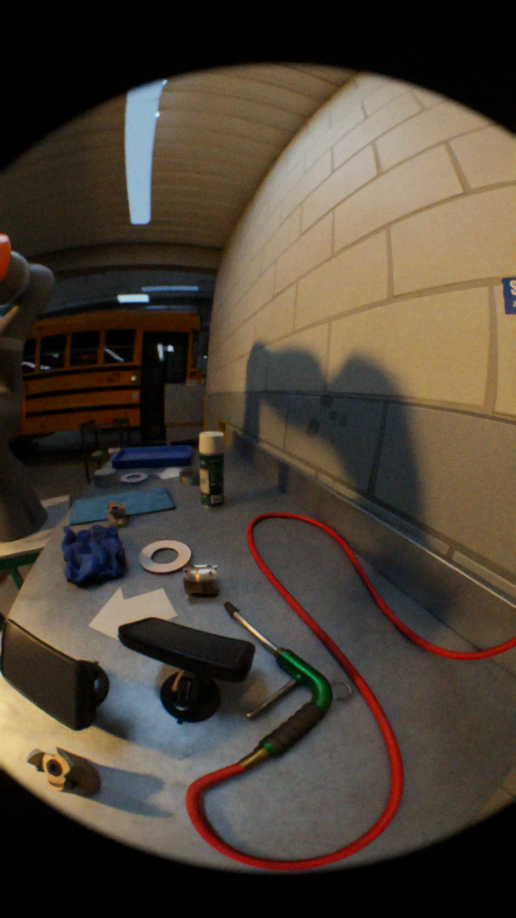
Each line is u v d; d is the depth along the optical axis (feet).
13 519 1.362
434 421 1.085
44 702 0.233
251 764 0.332
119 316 10.513
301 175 1.620
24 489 1.533
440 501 1.079
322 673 0.732
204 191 3.016
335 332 1.726
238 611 1.013
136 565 1.247
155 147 1.237
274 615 1.044
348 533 1.670
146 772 0.238
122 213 3.068
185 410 8.317
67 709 0.252
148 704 0.498
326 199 1.405
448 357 0.944
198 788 0.220
